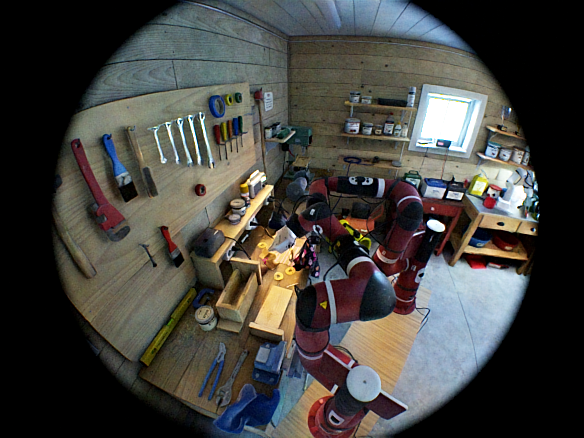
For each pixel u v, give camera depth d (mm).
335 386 638
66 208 484
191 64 895
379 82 2089
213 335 982
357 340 1098
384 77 2050
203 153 1066
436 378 1474
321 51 2059
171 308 1015
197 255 1097
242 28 1224
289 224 864
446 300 2096
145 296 811
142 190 746
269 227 1680
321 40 1994
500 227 2036
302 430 759
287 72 2221
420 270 1076
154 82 731
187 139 936
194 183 1035
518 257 2177
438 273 2411
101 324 611
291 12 1230
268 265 1337
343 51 2011
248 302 1084
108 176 606
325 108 2372
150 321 845
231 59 1191
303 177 2100
